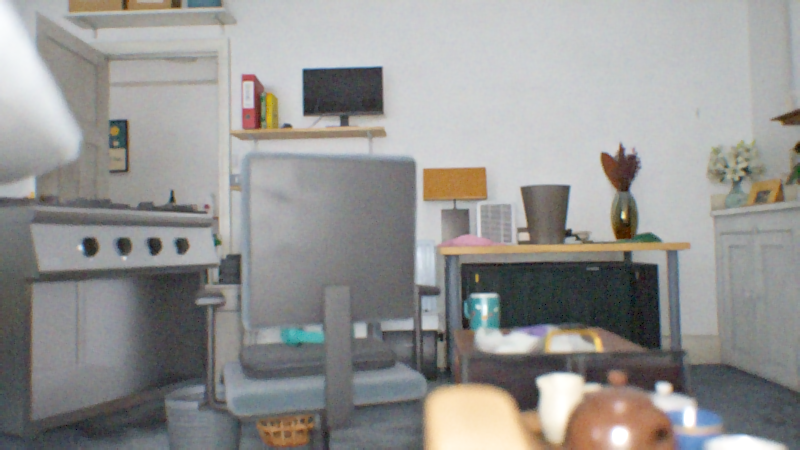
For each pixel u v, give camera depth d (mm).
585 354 1196
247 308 1364
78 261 2137
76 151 803
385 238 1440
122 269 2284
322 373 1516
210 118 5295
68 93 3521
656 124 3832
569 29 3873
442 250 3006
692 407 973
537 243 3110
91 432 2563
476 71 3880
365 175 1419
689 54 3844
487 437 462
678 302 3004
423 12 3906
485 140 3861
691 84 3836
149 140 5303
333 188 1397
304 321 1389
